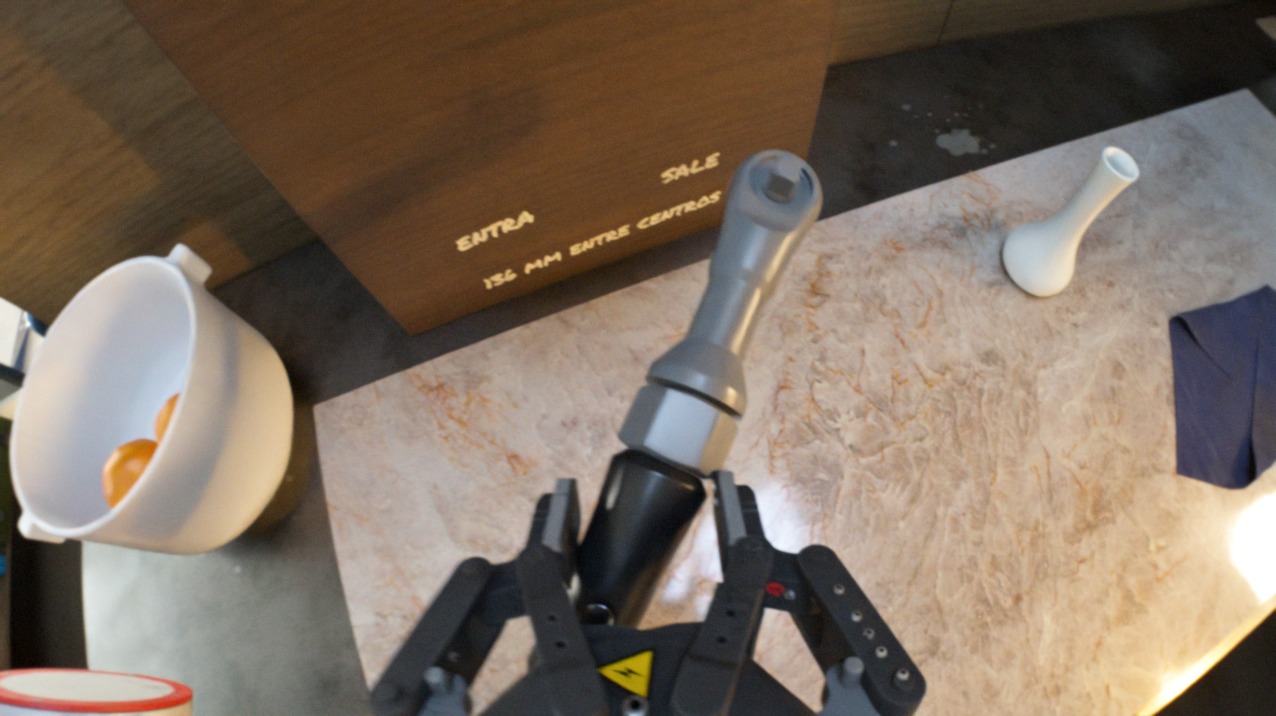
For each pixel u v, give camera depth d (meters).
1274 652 0.834
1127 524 0.322
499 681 0.335
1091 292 0.400
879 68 0.525
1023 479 0.349
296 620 0.361
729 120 0.352
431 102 0.266
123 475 0.281
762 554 0.158
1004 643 0.307
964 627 0.316
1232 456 0.324
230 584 0.375
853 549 0.348
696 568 0.355
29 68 0.248
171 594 0.374
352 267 0.350
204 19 0.177
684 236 0.457
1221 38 0.534
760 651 0.329
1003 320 0.399
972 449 0.363
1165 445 0.340
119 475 0.280
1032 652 0.300
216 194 0.414
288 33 0.201
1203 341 0.364
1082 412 0.361
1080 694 0.282
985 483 0.352
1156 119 0.474
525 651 0.343
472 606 0.148
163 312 0.379
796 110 0.362
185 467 0.278
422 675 0.125
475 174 0.322
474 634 0.160
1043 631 0.305
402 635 0.352
